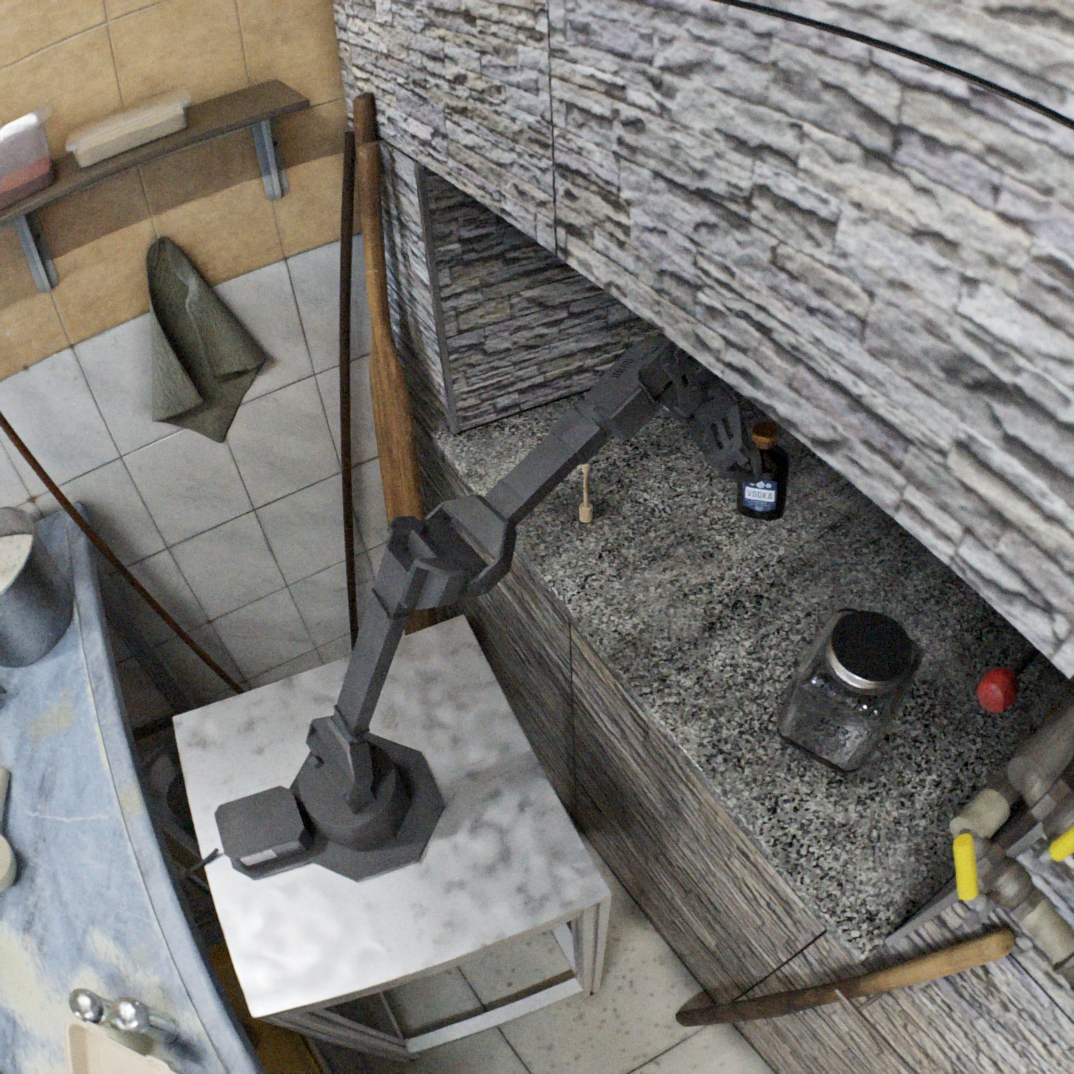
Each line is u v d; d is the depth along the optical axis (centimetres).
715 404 85.7
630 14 51.4
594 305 131.0
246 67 105.0
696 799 103.8
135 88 96.3
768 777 87.7
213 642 173.9
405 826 90.8
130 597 152.3
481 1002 146.4
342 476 160.0
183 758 97.5
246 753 98.7
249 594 171.8
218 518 154.8
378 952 78.9
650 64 52.4
